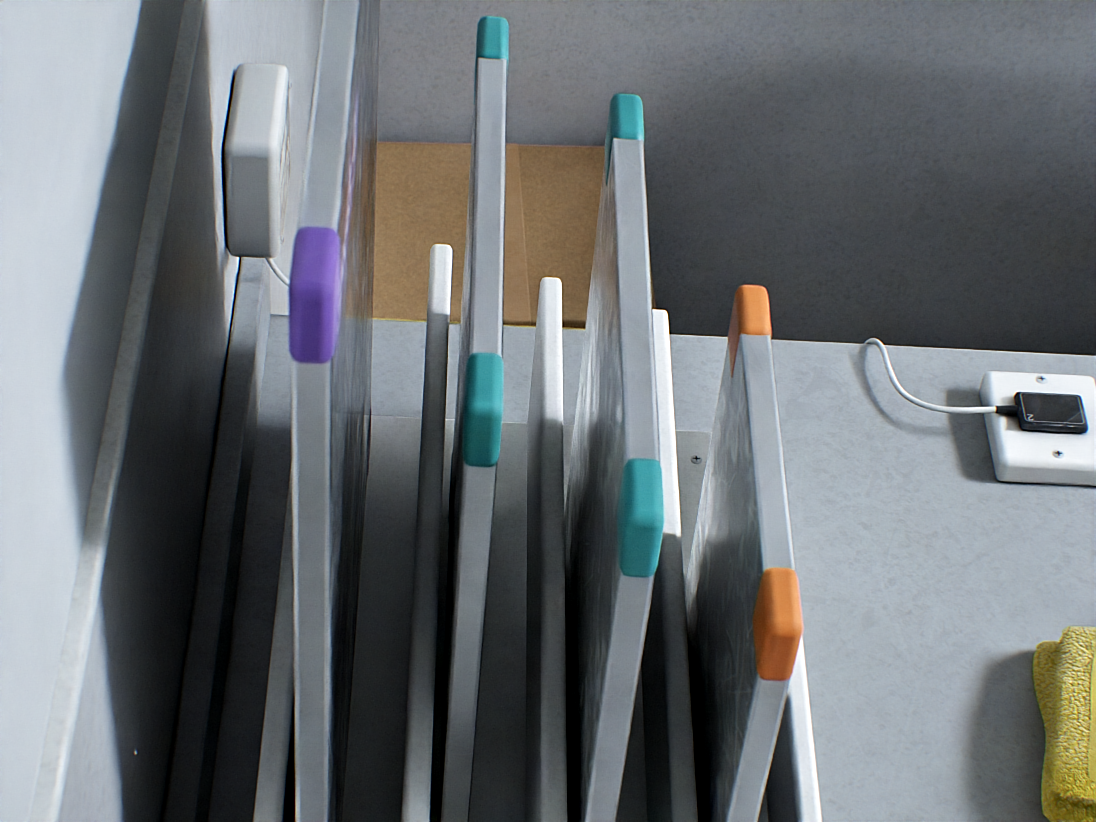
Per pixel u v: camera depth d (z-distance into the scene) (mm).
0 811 688
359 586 1257
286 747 986
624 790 1173
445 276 1239
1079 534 1344
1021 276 2606
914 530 1336
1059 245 2573
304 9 1889
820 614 1285
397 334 1424
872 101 2431
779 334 2669
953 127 2456
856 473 1366
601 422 1013
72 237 772
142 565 971
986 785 1209
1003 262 2591
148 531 987
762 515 951
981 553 1327
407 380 1395
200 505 1211
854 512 1343
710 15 2353
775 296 2627
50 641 767
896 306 2638
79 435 809
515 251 2315
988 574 1316
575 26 2362
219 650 1174
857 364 1434
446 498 1309
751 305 1041
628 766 1184
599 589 979
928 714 1240
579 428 1157
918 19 2357
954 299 2631
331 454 800
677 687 1100
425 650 1054
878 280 2610
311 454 797
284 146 1273
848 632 1277
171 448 1060
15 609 697
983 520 1346
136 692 972
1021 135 2464
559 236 2337
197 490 1191
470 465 919
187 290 1096
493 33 1074
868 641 1274
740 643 983
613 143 1026
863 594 1298
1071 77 2410
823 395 1412
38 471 727
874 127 2456
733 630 1007
